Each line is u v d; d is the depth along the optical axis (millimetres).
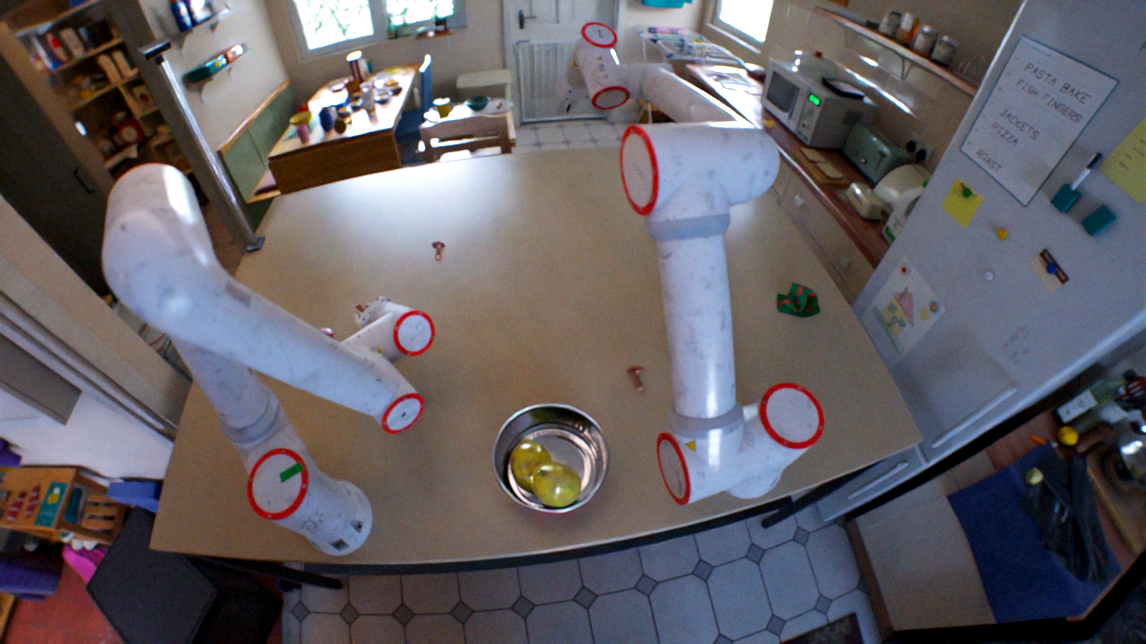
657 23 2858
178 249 263
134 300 242
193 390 812
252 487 492
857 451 755
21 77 959
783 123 1755
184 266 266
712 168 465
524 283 1037
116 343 685
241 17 1825
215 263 303
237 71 1896
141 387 746
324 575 1321
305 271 1070
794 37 1906
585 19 2851
